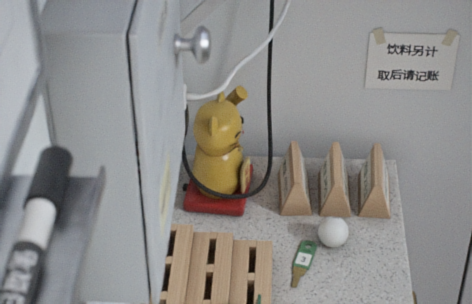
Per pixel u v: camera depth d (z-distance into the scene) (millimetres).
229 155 1258
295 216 1289
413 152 1410
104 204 725
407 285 1190
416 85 1333
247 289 1167
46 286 475
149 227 738
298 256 1225
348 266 1216
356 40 1295
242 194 1250
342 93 1350
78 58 644
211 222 1281
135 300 791
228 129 1226
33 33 586
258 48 1156
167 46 803
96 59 644
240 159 1281
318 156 1423
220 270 1153
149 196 719
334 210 1281
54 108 671
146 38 676
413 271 1563
